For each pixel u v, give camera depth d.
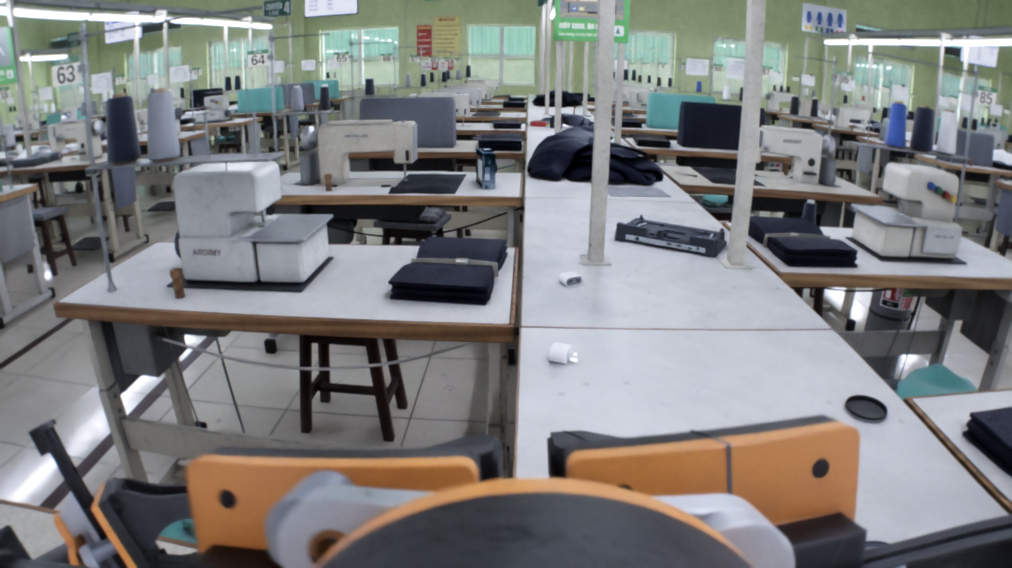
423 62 11.890
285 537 0.059
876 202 2.705
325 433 2.109
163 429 1.480
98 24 11.573
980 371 2.447
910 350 2.125
